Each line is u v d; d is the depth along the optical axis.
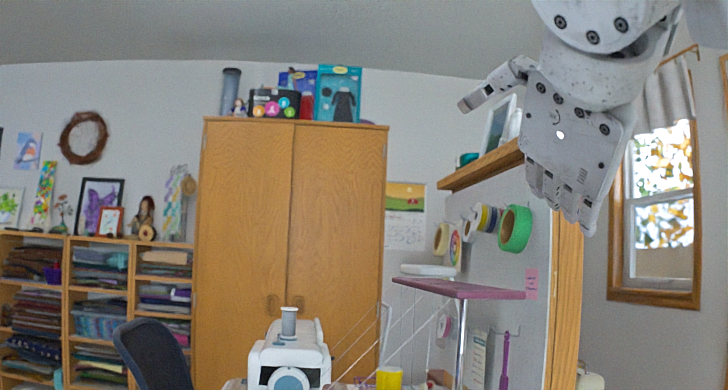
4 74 3.021
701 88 2.033
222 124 2.595
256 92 2.671
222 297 2.518
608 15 0.233
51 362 2.608
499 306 1.270
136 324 1.233
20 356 2.590
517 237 1.073
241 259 2.544
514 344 1.154
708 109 1.991
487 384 1.299
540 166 0.415
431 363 3.249
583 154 0.342
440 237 1.788
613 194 2.819
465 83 3.445
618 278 2.770
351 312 2.602
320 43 2.964
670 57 2.174
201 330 2.493
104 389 2.651
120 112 3.126
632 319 2.543
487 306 1.355
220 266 2.531
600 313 2.884
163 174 3.133
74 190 3.041
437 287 0.392
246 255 2.548
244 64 3.261
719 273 1.891
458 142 3.400
